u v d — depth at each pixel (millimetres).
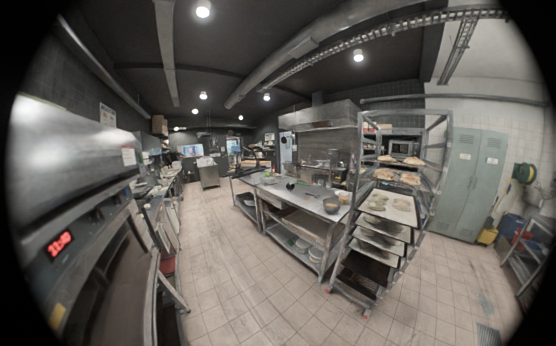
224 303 850
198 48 1074
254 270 1275
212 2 514
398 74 1489
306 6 657
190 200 3202
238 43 1152
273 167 5485
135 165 385
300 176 3489
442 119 340
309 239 1134
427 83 1291
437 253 1007
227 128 5753
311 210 995
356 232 806
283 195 1327
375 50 1111
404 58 1063
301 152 4214
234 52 1318
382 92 2003
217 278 1115
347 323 646
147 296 272
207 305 796
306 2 611
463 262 684
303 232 1199
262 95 3096
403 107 1782
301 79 2261
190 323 593
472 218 855
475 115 802
